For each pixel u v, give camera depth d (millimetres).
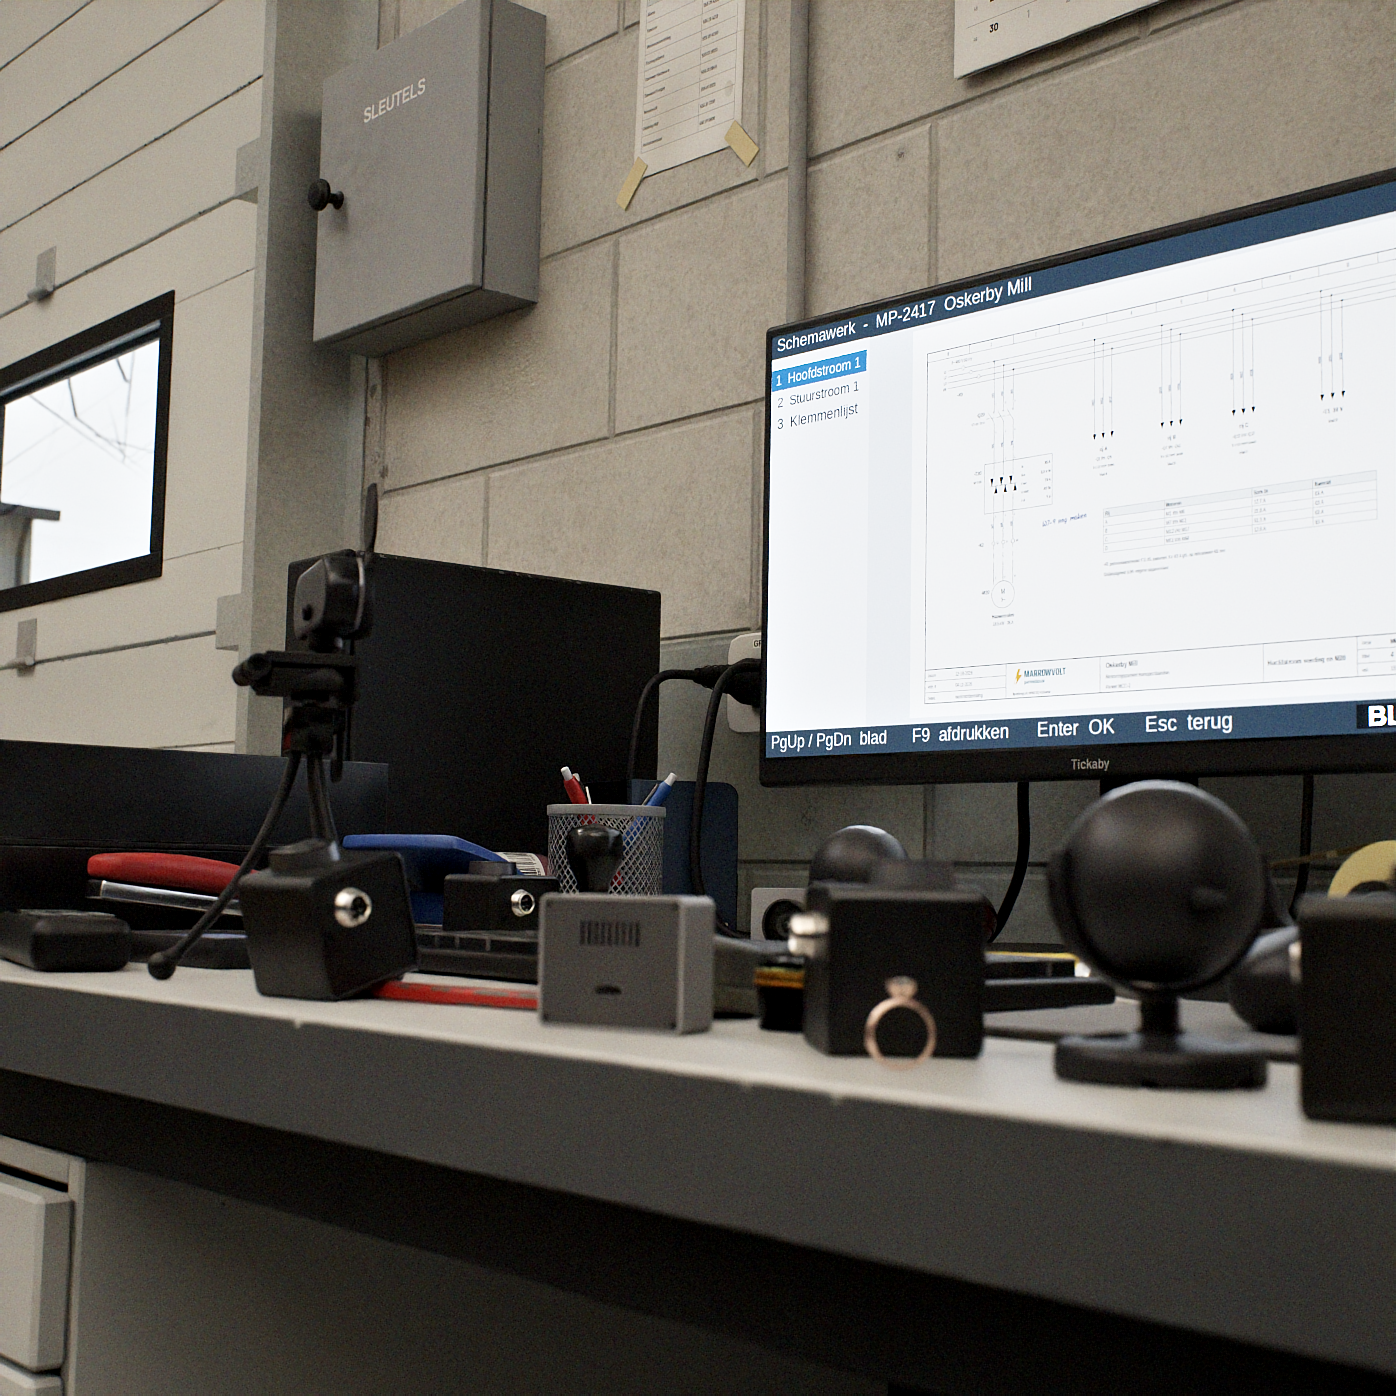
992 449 1188
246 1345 954
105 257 2549
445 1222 675
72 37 2690
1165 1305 403
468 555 1966
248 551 2085
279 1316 968
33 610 2636
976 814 1439
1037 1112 436
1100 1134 418
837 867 959
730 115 1712
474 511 1964
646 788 1400
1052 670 1143
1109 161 1395
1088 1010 719
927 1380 508
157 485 2372
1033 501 1163
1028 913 1396
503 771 1492
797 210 1613
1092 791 1362
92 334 2552
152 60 2488
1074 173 1418
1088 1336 471
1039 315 1171
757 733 1561
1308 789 1120
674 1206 519
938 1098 458
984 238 1479
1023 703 1156
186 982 851
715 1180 507
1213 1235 395
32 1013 837
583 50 1886
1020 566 1166
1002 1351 490
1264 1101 462
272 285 2101
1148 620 1099
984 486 1190
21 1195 907
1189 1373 449
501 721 1494
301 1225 979
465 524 1974
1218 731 1062
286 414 2104
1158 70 1369
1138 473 1112
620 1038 605
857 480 1265
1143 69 1379
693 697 1688
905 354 1245
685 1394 1145
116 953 916
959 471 1205
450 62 1913
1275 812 1252
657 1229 592
